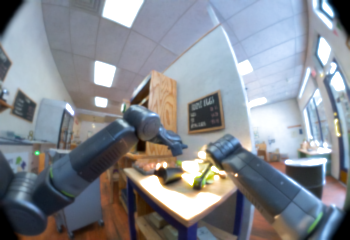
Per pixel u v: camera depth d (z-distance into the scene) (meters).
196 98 1.055
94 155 0.145
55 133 1.789
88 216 0.712
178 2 1.100
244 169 0.145
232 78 0.760
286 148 3.693
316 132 2.102
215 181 0.488
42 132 1.564
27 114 1.114
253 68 2.377
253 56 1.992
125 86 3.431
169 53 2.157
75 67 2.171
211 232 0.524
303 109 2.762
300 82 2.427
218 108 0.815
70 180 0.116
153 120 0.217
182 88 1.265
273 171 0.115
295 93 3.177
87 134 7.376
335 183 0.596
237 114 0.704
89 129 7.554
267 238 0.524
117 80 3.053
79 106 4.915
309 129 2.629
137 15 1.266
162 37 1.746
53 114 1.800
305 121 2.816
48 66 1.525
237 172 0.149
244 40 1.637
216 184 0.444
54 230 0.431
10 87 0.550
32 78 1.075
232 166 0.162
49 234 0.349
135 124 0.199
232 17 1.237
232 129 0.720
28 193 0.065
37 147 1.002
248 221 0.482
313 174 0.490
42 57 1.177
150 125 0.215
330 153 1.028
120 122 0.198
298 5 0.541
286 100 3.895
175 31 1.622
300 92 2.756
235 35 1.566
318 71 1.120
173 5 1.149
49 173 0.106
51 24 0.858
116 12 1.140
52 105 1.795
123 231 0.798
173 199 0.320
